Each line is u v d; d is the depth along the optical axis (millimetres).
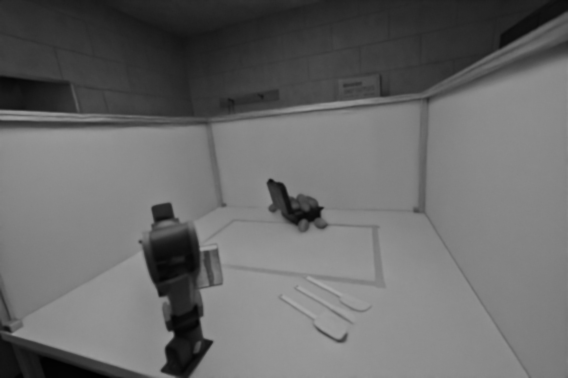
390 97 1296
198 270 435
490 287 636
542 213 442
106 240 1047
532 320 480
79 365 673
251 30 2014
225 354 597
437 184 1103
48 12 1347
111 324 733
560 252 405
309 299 762
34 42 1288
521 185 498
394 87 1753
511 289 544
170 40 2121
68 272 919
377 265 909
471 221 740
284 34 1932
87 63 1508
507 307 562
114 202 1082
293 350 591
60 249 897
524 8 1447
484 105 646
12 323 746
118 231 1096
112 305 817
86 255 974
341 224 1315
